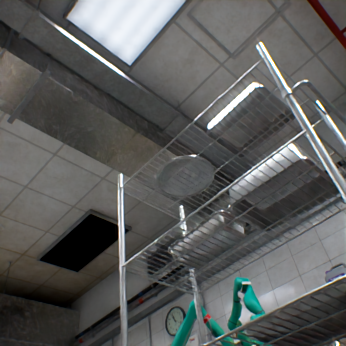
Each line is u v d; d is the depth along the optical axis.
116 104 3.350
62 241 4.824
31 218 4.510
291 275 3.413
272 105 1.603
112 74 3.024
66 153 3.847
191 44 3.157
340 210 1.369
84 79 3.272
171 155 3.574
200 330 1.591
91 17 2.854
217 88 3.498
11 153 3.766
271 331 1.010
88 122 3.186
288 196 1.426
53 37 2.762
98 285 5.765
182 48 3.172
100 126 3.231
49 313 5.461
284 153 1.235
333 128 1.524
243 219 1.348
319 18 3.140
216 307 3.891
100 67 2.969
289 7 3.041
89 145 3.368
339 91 3.697
